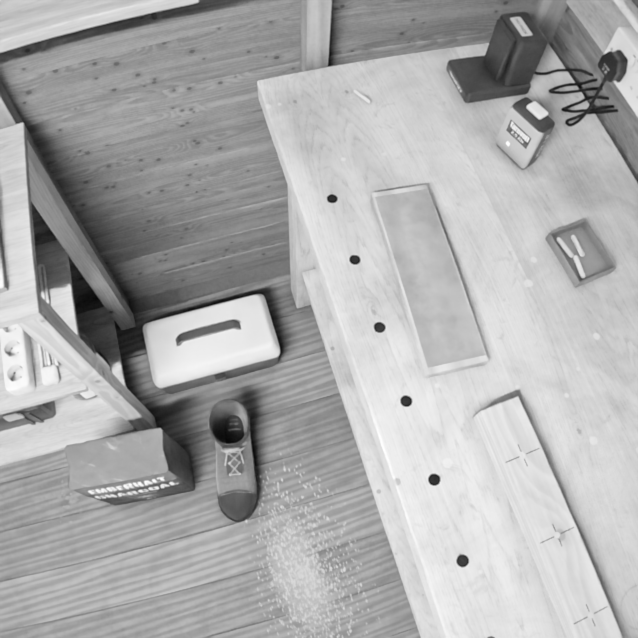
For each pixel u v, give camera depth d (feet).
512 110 3.156
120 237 5.022
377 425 2.819
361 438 4.886
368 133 3.458
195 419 5.678
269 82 3.577
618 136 3.706
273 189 5.097
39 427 5.240
